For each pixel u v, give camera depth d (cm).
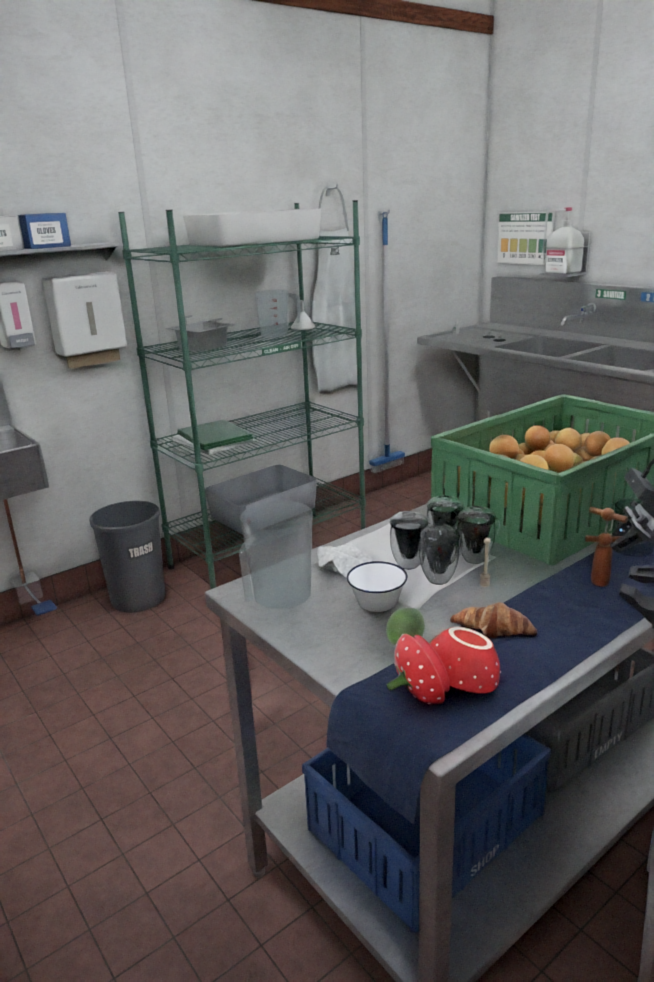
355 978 158.8
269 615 143.9
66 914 176.4
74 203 275.0
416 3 345.9
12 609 303.0
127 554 294.8
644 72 326.6
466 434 183.5
